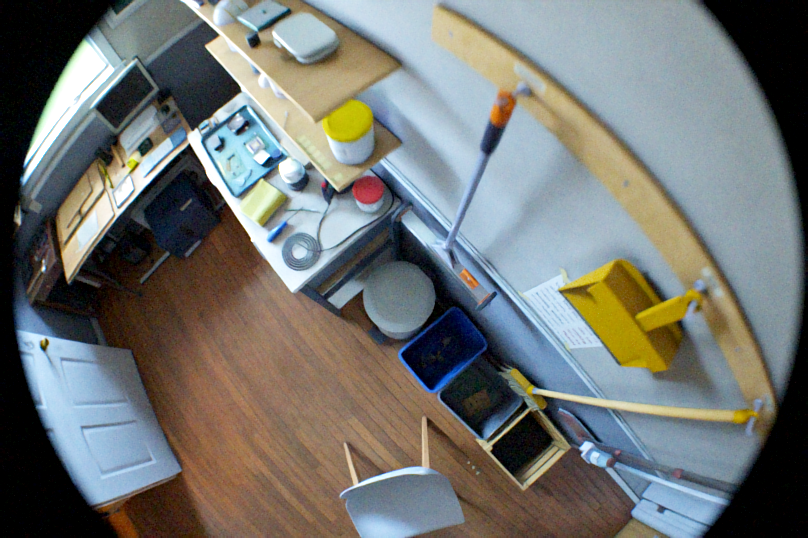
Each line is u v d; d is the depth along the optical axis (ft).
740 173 0.766
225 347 6.493
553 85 1.257
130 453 4.480
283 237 4.090
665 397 2.086
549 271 2.536
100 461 3.531
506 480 5.959
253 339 6.552
